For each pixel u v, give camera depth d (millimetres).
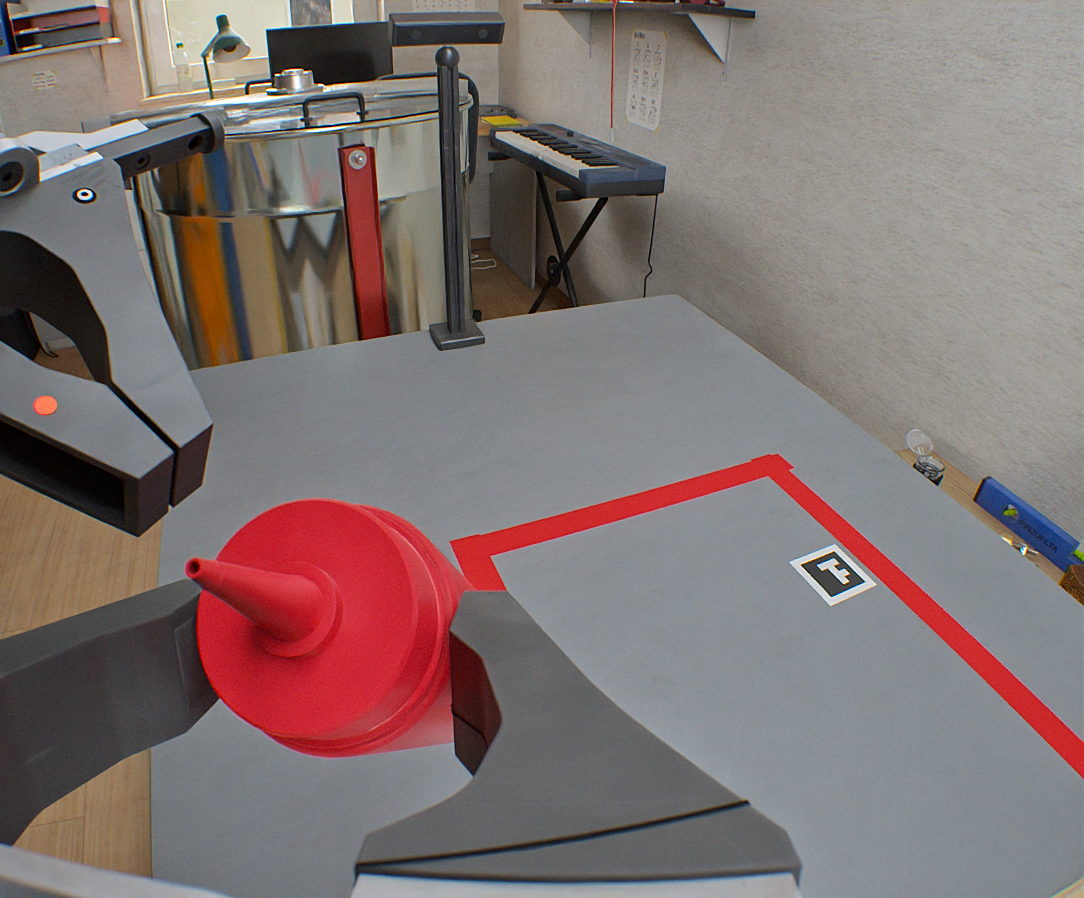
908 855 324
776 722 406
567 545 547
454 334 846
